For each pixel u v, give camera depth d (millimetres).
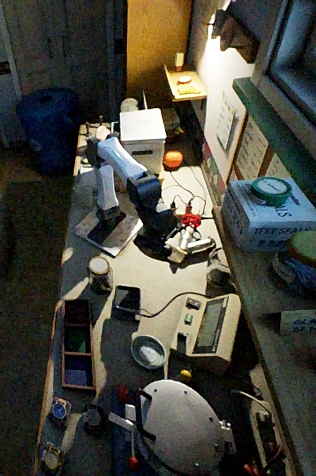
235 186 576
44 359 1766
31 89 3101
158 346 886
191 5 1473
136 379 852
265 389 763
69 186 2852
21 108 2723
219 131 1136
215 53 1173
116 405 796
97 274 997
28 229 2578
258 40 824
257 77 808
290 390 403
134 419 642
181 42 1589
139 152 1244
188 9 1487
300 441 367
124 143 1245
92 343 930
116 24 2504
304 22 685
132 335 940
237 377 786
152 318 962
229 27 935
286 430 380
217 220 627
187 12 1496
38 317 1967
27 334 1903
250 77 864
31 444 1488
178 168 1432
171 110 1679
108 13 2456
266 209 522
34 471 764
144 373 857
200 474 556
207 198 1256
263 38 772
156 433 611
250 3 867
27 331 1917
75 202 1446
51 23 2631
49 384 900
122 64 2703
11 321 1996
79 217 1367
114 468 709
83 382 875
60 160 2868
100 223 1248
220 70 1122
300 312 434
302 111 645
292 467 657
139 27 1593
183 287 1009
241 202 546
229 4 1023
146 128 1255
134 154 1256
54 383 899
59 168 2932
